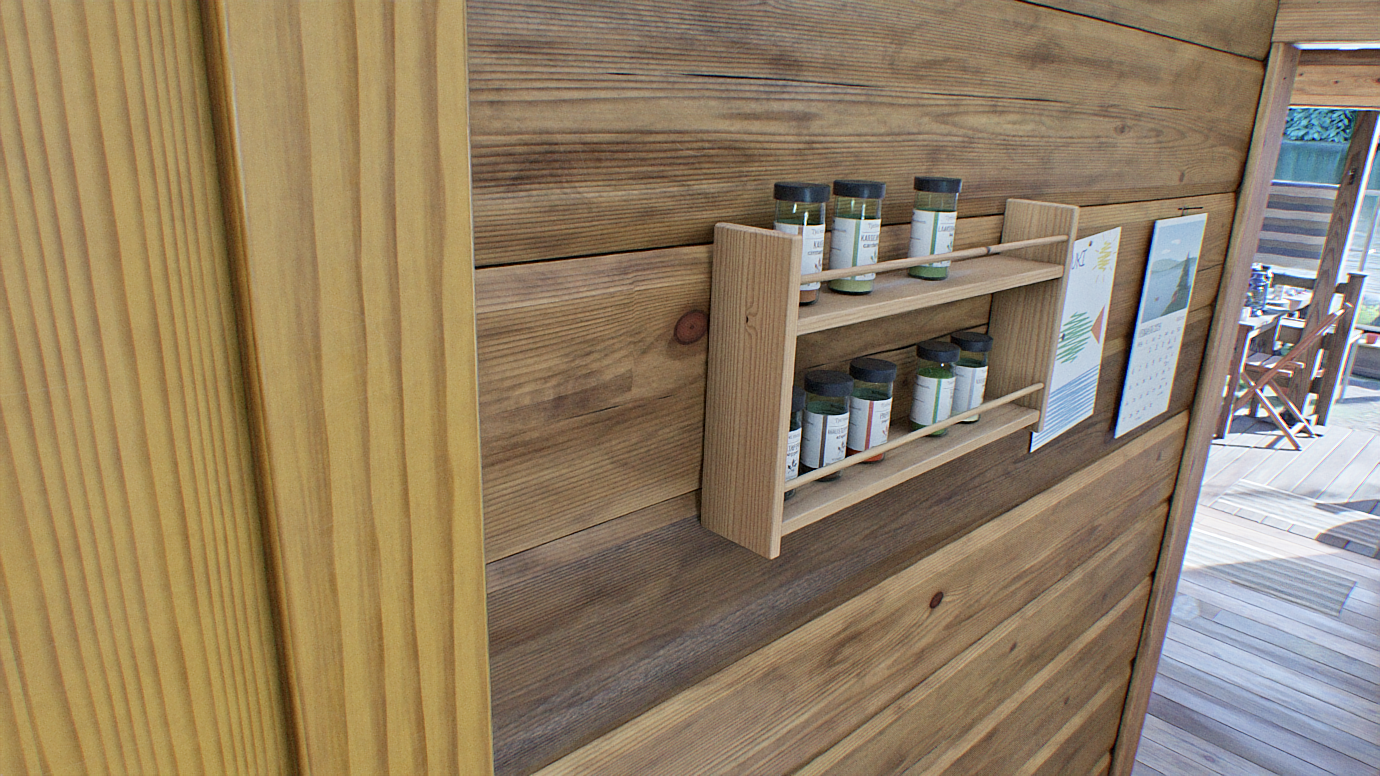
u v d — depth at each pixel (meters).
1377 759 2.822
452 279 0.228
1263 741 2.891
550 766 0.793
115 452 0.187
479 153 0.586
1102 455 1.573
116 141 0.174
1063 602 1.599
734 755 0.979
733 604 0.906
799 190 0.730
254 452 0.210
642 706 0.851
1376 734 2.940
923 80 0.907
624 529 0.776
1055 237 1.010
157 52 0.177
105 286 0.178
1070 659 1.713
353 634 0.234
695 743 0.922
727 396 0.771
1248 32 1.534
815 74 0.792
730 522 0.798
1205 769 2.757
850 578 1.055
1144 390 1.571
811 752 1.096
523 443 0.669
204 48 0.184
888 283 0.884
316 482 0.216
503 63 0.582
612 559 0.769
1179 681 3.194
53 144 0.166
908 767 1.308
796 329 0.714
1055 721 1.748
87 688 0.195
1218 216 1.667
